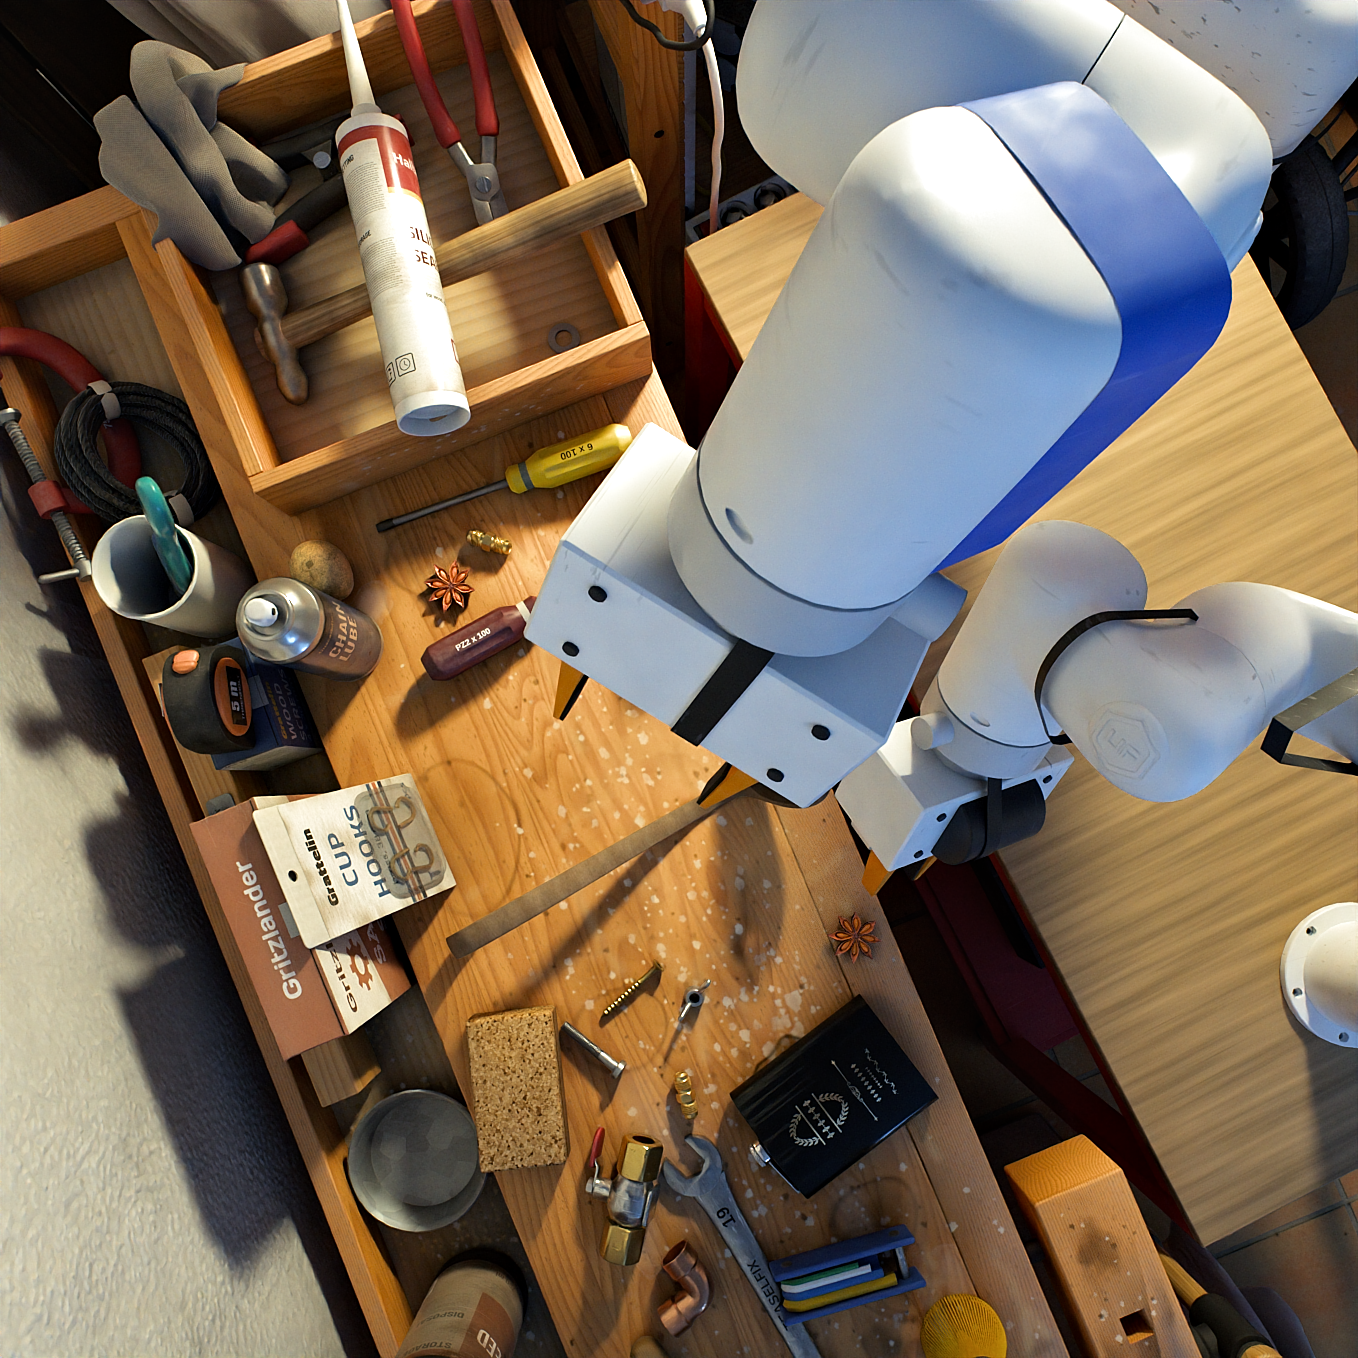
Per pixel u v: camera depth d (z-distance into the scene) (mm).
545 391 792
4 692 738
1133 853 970
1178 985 964
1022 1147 1570
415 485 836
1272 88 598
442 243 837
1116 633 508
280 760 832
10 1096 589
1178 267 229
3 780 697
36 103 1050
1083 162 232
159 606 852
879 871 723
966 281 211
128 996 737
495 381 767
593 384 815
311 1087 840
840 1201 812
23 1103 597
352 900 718
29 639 798
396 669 830
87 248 863
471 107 842
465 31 777
